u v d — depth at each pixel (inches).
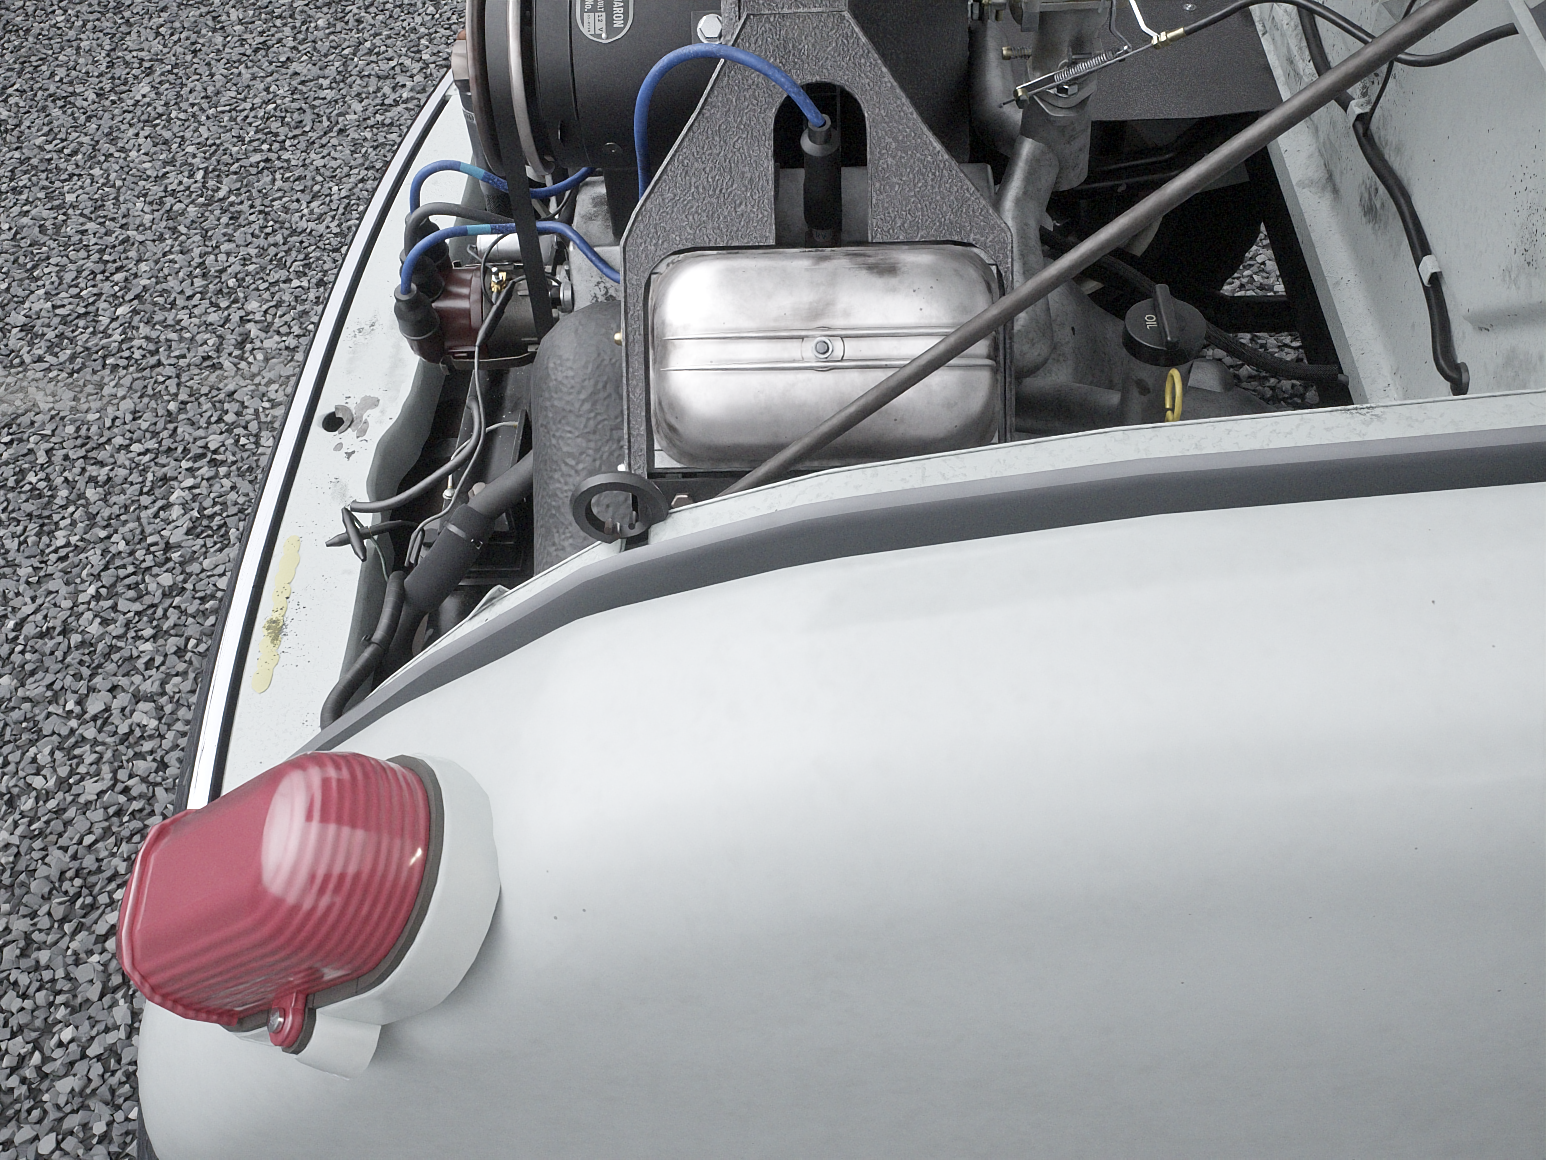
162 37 94.77
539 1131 21.95
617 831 17.93
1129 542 17.62
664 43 34.65
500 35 34.90
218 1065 22.19
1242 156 18.51
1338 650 16.71
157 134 87.47
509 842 18.58
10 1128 48.97
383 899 17.86
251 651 40.47
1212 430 20.82
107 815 56.83
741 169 32.41
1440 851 16.76
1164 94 47.58
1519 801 16.40
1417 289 37.06
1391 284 38.80
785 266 30.65
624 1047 19.85
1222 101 47.17
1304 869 16.99
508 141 36.12
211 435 70.33
